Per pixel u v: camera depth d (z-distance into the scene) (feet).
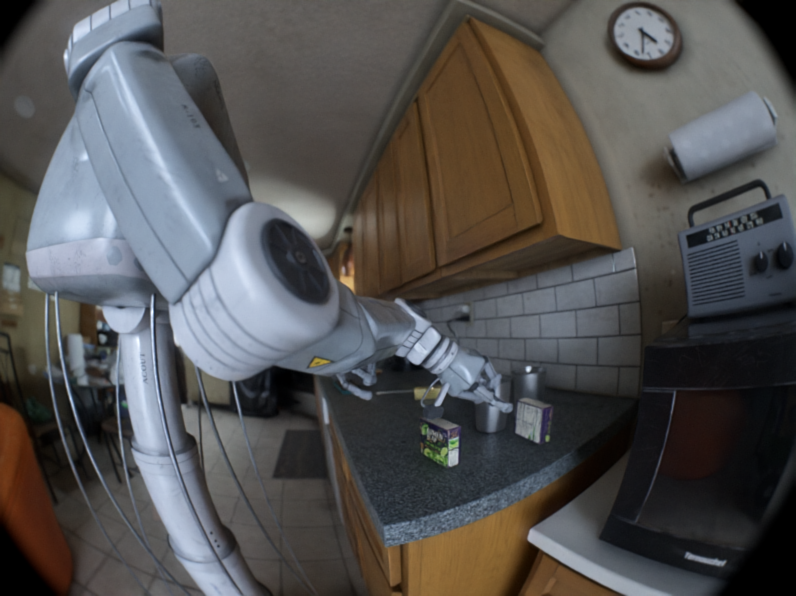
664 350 0.486
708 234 0.547
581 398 1.818
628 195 1.523
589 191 1.592
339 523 3.667
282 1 1.496
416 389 2.713
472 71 1.857
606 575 0.256
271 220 0.486
